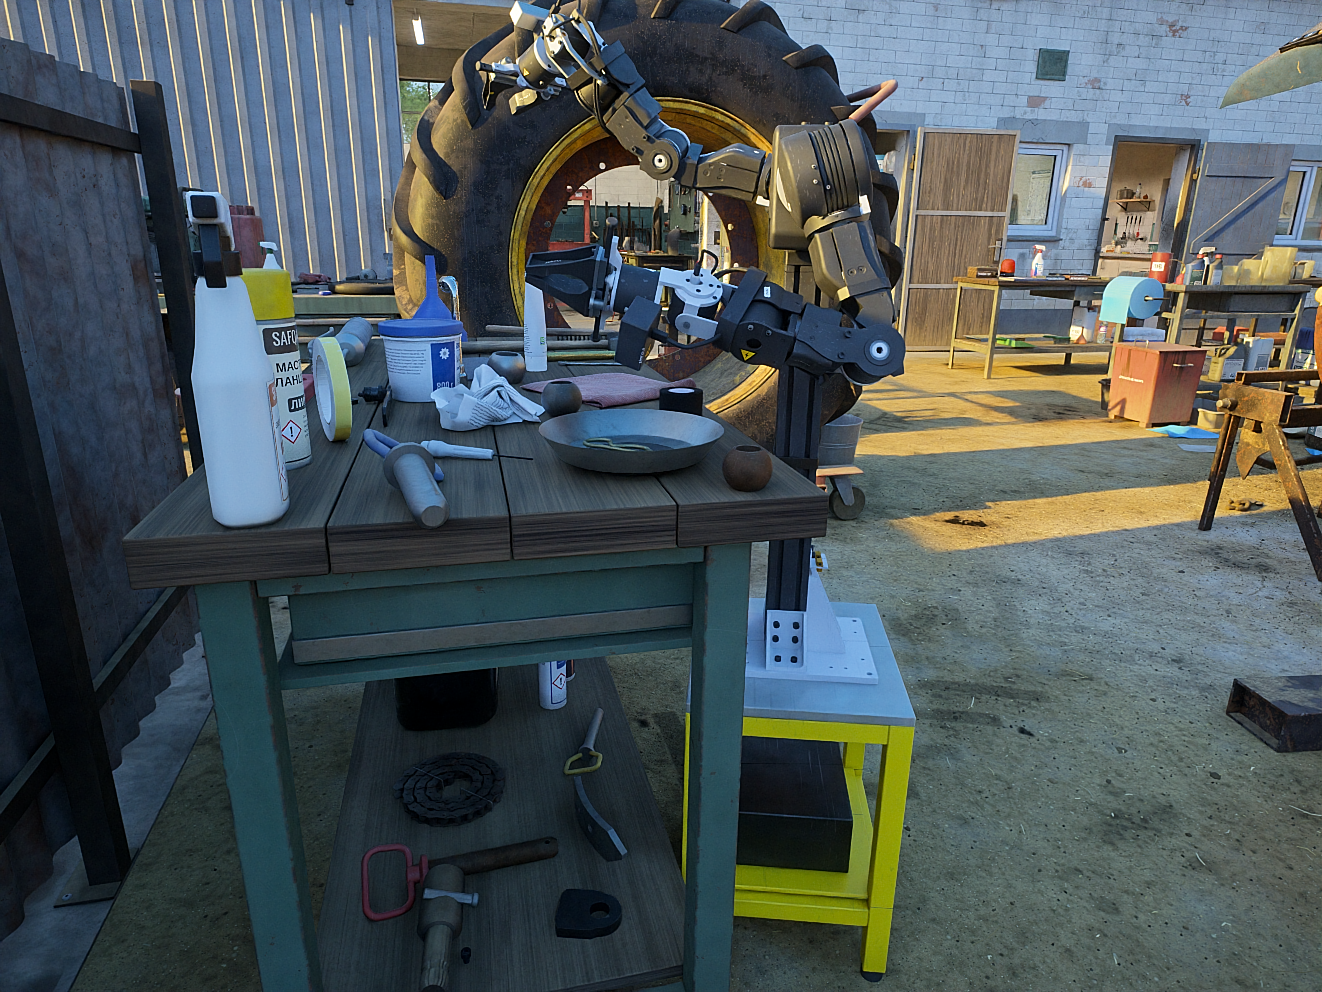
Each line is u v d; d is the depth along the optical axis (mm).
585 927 1108
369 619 851
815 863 1286
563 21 1170
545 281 949
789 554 1238
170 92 6128
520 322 2835
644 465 813
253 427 664
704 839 958
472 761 1444
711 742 920
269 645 794
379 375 1411
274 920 853
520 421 1080
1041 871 1501
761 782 1339
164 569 677
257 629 761
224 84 6194
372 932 1114
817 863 1285
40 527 1234
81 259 1593
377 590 844
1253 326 7187
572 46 1198
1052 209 8353
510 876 1215
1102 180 8295
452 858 1198
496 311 2782
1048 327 8642
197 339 652
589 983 1046
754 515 794
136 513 1767
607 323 10296
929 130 7589
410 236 2659
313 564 705
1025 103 7863
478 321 2767
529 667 1796
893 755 1151
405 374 1180
